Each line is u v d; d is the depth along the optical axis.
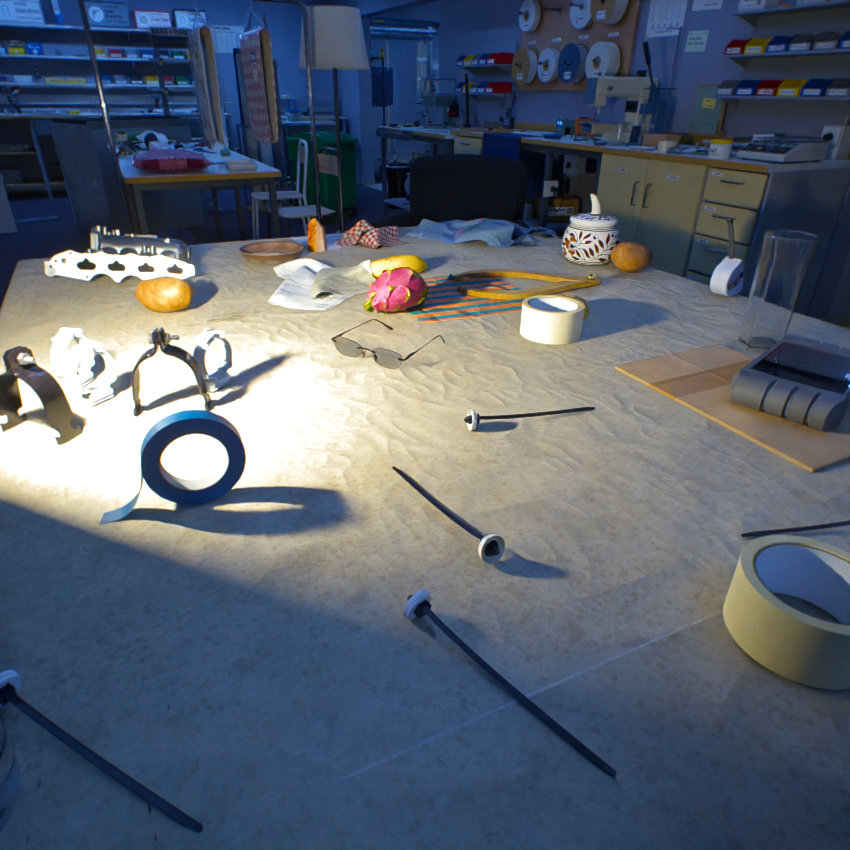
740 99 3.400
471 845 0.314
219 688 0.394
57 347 0.748
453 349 0.920
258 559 0.504
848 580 0.434
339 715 0.378
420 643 0.428
